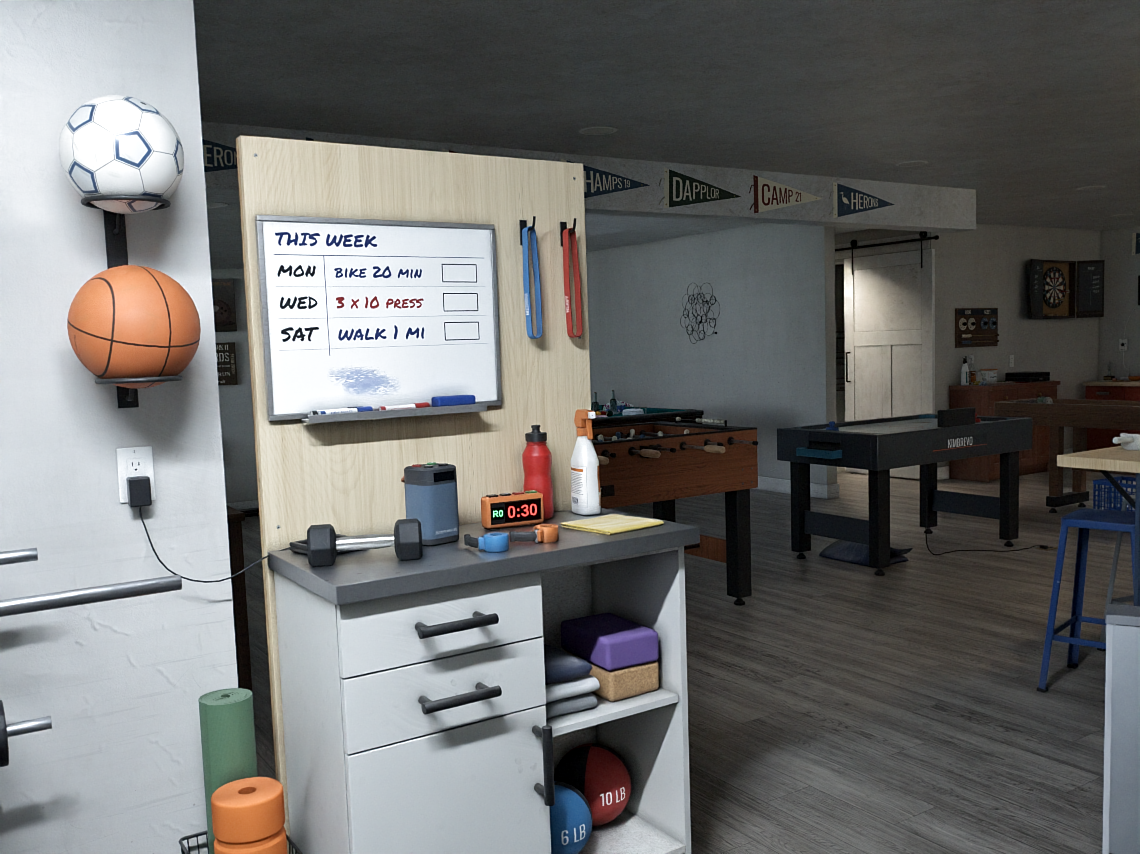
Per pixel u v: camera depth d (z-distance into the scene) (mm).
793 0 3052
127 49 2083
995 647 4346
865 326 9744
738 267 9166
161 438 2164
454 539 2288
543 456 2528
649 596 2513
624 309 10653
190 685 2227
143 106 1911
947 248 9245
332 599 1920
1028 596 5161
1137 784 2366
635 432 5568
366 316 2343
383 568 2038
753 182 6087
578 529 2388
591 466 2575
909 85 4142
